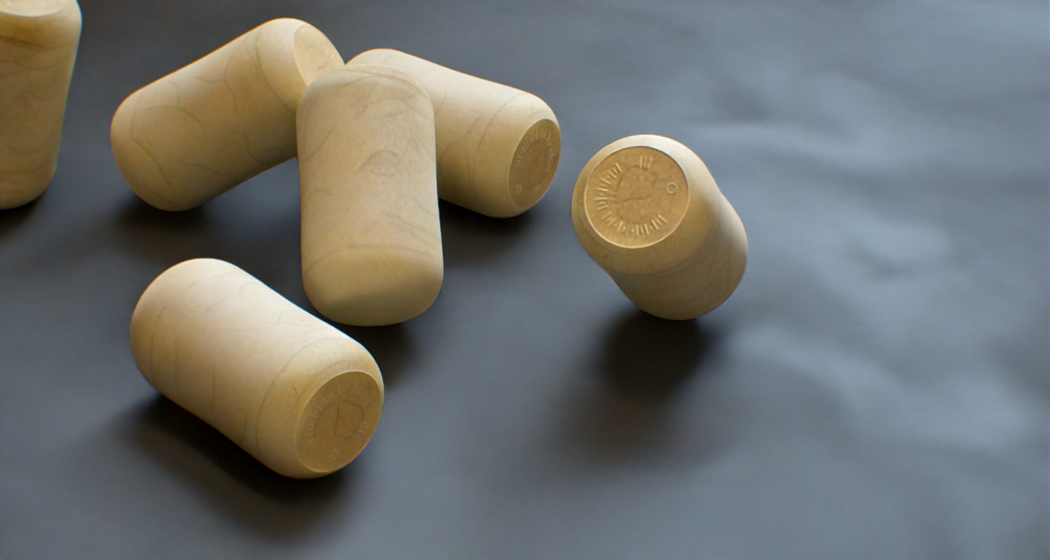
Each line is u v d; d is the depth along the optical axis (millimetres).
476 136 441
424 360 413
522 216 454
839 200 462
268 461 377
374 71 418
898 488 386
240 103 431
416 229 410
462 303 428
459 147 442
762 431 398
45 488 381
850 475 389
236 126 433
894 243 449
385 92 416
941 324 427
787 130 484
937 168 473
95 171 464
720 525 377
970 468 391
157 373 390
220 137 435
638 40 516
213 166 438
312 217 412
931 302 432
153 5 524
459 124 443
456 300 429
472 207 448
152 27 515
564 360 414
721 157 474
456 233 448
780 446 395
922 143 481
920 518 380
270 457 376
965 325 426
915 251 447
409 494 382
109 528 373
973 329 425
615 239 393
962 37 521
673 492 384
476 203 445
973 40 519
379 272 406
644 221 393
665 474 388
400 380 408
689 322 425
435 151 445
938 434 399
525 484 385
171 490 381
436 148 444
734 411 403
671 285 403
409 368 411
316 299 411
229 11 522
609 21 523
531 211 455
